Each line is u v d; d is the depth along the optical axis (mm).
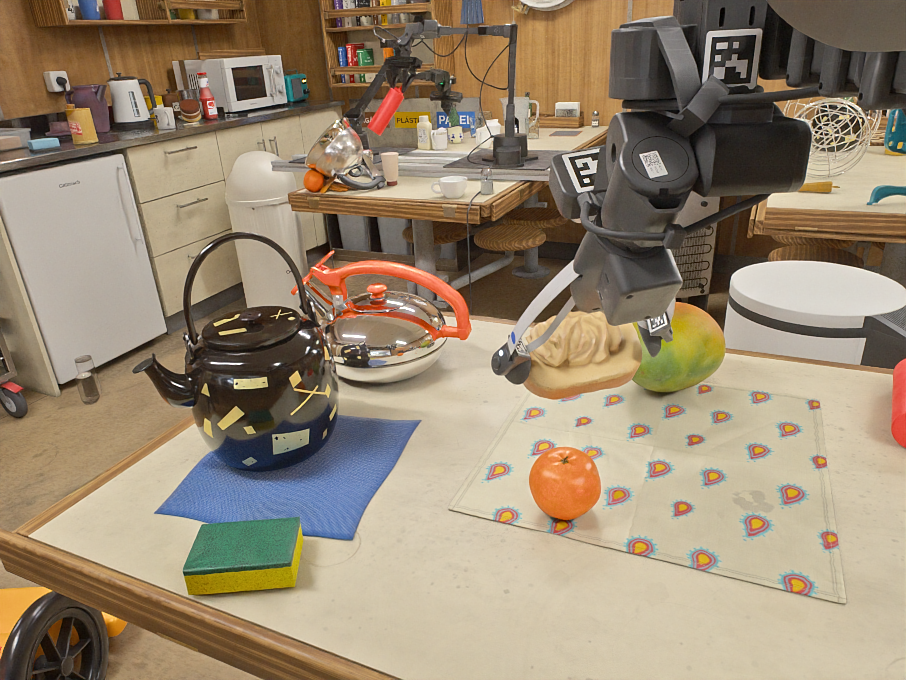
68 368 2660
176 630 591
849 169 2058
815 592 597
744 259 3491
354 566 658
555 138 3187
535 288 3492
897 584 603
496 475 779
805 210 1658
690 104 349
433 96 3095
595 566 642
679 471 769
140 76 3434
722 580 618
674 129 378
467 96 3764
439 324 1003
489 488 757
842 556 638
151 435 2343
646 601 600
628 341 642
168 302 3076
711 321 904
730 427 848
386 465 808
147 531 721
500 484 763
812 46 331
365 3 3710
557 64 3493
